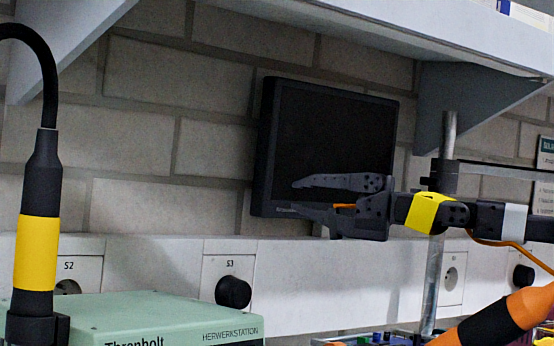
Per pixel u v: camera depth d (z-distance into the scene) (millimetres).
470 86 1305
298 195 1118
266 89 1084
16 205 890
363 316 1248
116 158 977
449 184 1263
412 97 1370
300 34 1174
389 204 899
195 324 787
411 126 1369
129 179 995
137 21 981
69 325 711
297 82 1101
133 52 979
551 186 1714
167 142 1027
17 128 885
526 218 861
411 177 1381
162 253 976
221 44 1074
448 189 1262
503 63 1069
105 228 974
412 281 1328
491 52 1025
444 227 924
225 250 1044
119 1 753
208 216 1083
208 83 1063
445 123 1272
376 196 894
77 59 929
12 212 887
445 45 974
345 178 915
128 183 992
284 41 1153
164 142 1024
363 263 1237
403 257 1306
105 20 766
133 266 948
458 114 1316
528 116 1644
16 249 685
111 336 709
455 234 1490
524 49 1082
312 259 1158
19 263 681
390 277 1286
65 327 708
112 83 962
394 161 1345
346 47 1244
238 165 1111
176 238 991
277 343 1190
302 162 1119
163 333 754
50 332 689
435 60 1335
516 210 861
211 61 1063
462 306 1440
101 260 917
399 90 1344
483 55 1029
